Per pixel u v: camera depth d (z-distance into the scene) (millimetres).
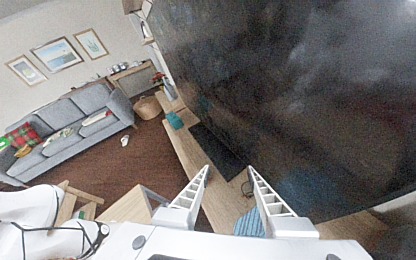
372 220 284
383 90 78
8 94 2143
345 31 80
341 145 125
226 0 150
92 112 1979
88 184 1339
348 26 78
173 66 588
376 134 94
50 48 2228
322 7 83
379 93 81
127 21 2722
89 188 1289
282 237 58
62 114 1759
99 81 2809
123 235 54
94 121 1660
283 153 220
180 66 487
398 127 80
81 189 1304
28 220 242
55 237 284
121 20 2655
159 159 1377
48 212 284
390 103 78
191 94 576
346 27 79
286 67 134
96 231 386
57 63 2399
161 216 70
